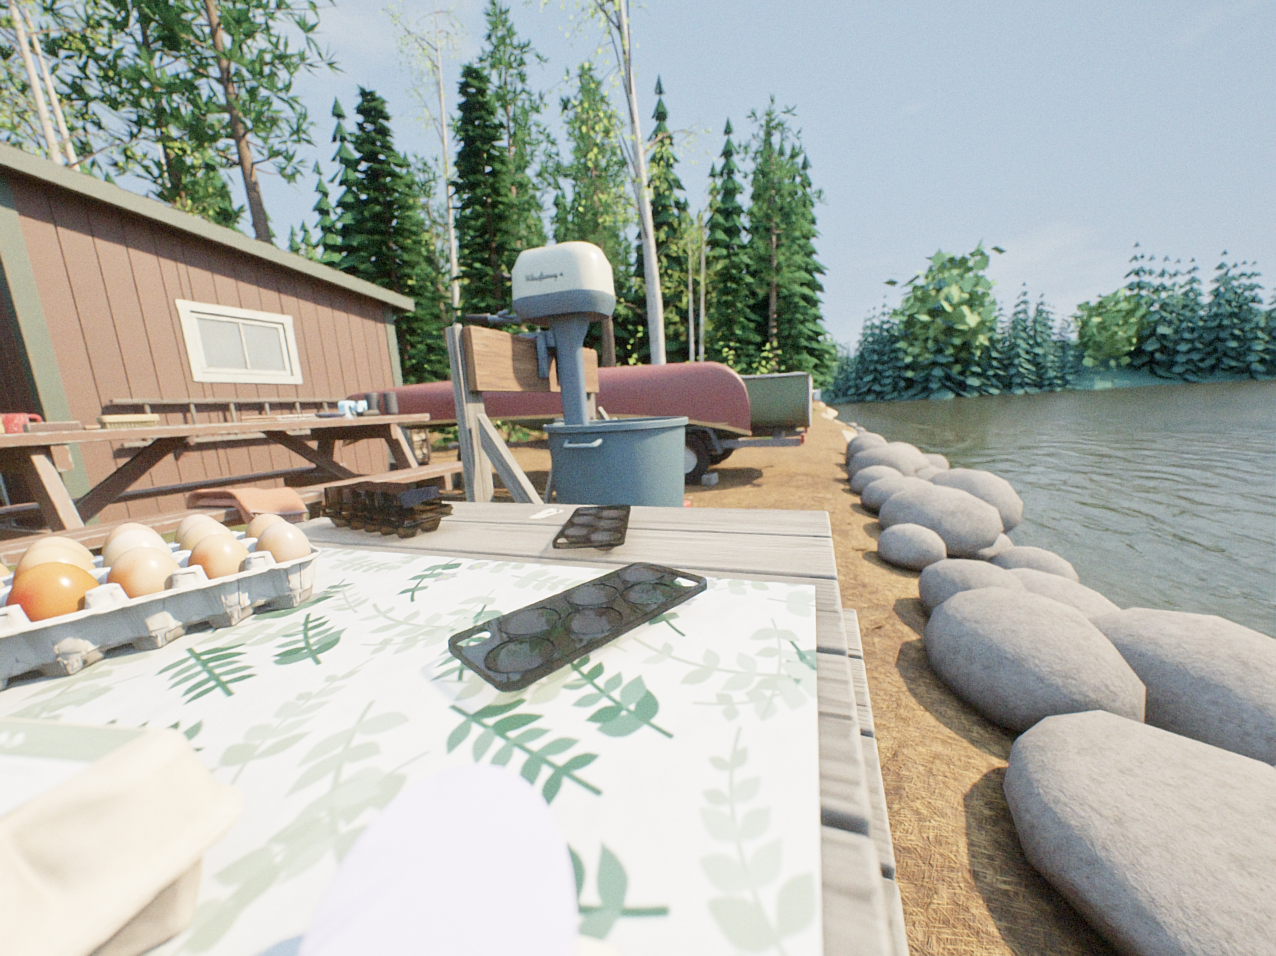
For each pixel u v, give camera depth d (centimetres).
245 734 26.8
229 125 1101.7
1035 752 79.7
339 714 28.1
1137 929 55.3
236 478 263.8
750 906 16.2
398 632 38.5
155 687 32.3
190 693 31.3
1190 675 108.1
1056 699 95.5
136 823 14.7
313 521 85.8
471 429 142.6
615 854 18.3
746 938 15.2
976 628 112.4
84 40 926.5
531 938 10.5
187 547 42.4
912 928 62.2
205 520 46.8
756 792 20.8
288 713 28.5
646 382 323.9
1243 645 109.9
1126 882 58.5
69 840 13.9
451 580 50.0
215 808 16.8
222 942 16.0
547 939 10.4
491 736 25.4
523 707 27.8
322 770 23.6
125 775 14.8
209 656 36.2
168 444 199.0
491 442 139.3
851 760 22.8
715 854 18.1
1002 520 305.5
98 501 179.8
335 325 544.2
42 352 338.0
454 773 15.7
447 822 13.7
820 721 25.6
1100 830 63.6
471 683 30.6
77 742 16.3
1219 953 51.3
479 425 139.7
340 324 549.9
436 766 23.5
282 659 35.1
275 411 485.0
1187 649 113.1
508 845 12.8
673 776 22.0
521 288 161.7
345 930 10.9
